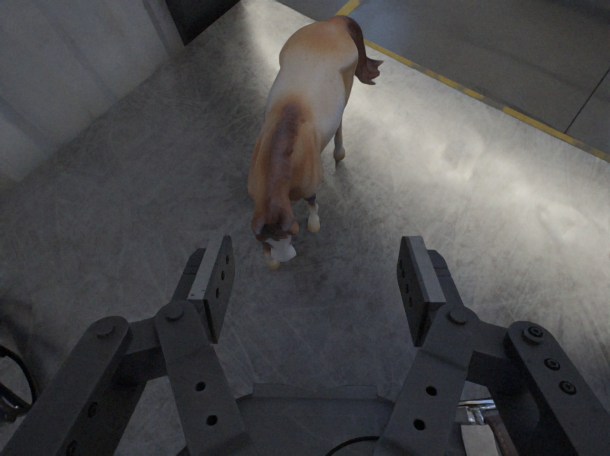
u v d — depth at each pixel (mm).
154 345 111
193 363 95
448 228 315
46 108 383
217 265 134
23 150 368
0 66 334
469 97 368
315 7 1778
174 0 407
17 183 402
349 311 294
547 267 295
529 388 98
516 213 316
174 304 118
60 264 330
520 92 1481
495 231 311
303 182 225
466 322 110
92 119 423
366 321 290
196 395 88
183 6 414
